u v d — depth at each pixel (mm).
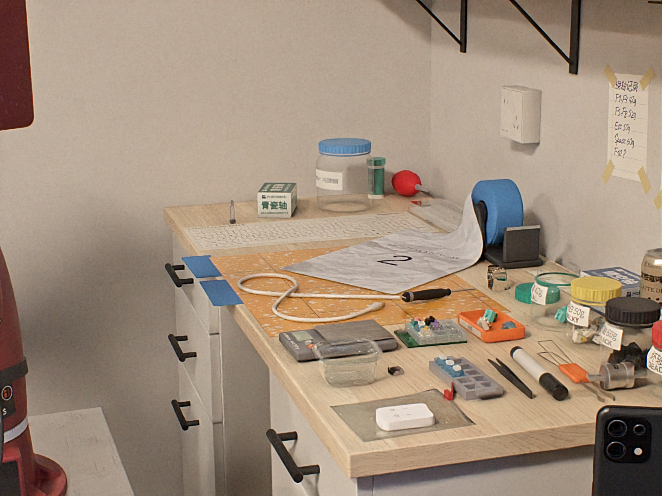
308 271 1748
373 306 1549
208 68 2199
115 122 2173
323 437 1193
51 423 1464
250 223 2074
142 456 2348
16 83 1240
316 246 1908
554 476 1200
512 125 1907
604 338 1322
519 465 1184
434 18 2124
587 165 1743
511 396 1252
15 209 2158
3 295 1220
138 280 2258
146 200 2225
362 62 2283
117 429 2319
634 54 1591
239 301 1607
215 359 1920
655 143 1559
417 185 2248
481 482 1176
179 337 2134
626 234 1650
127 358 2290
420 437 1149
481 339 1432
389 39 2288
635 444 798
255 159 2268
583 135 1747
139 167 2206
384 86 2308
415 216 2118
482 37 2074
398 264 1783
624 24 1610
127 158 2196
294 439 1359
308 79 2260
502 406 1225
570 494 1211
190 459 2230
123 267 2244
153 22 2149
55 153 2155
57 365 2252
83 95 2144
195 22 2171
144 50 2157
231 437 1952
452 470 1162
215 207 2213
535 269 1750
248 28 2203
